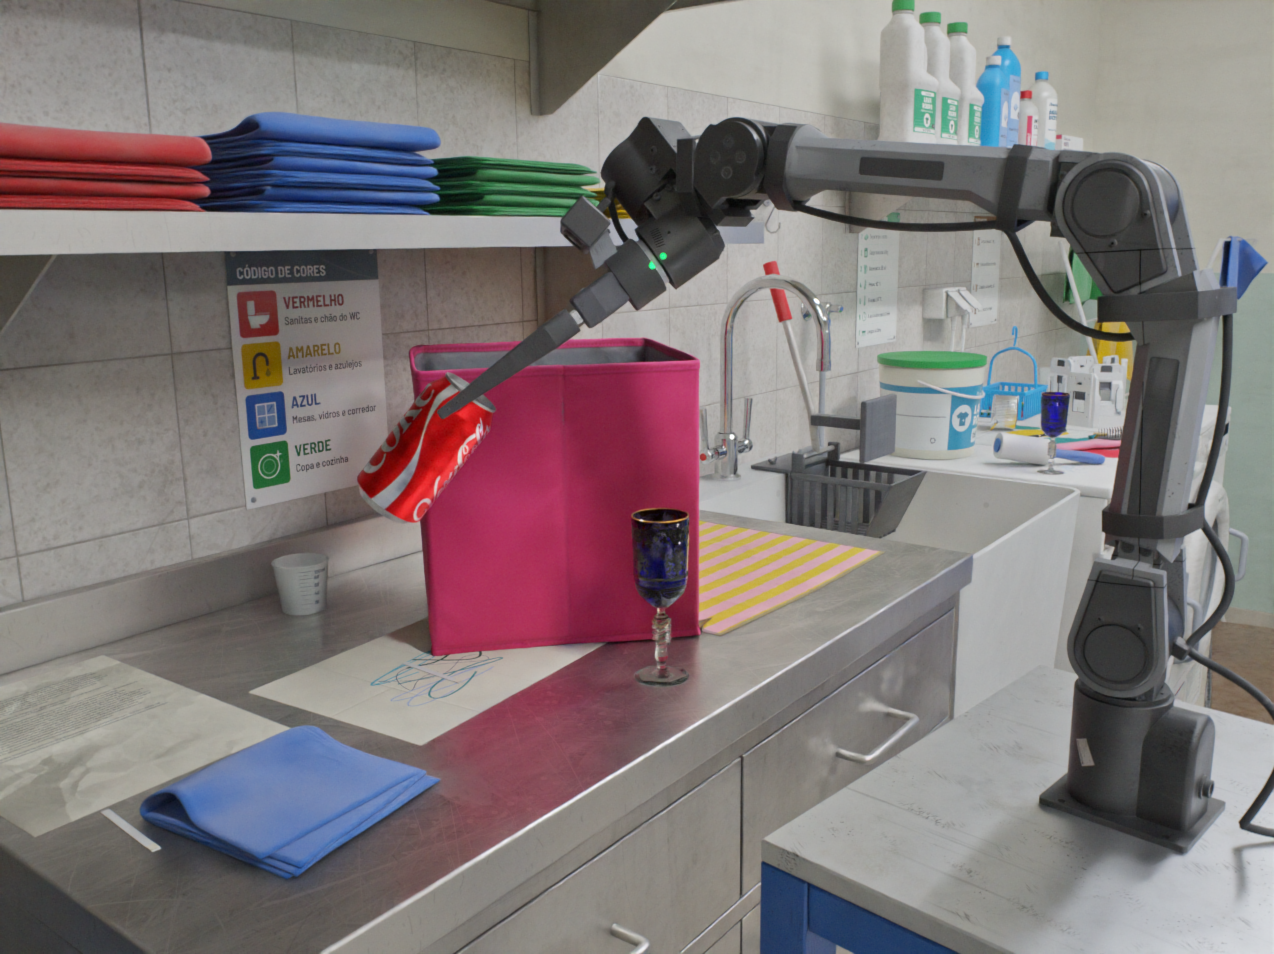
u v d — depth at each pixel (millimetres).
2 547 1041
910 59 2108
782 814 1087
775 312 2139
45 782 820
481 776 825
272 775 803
